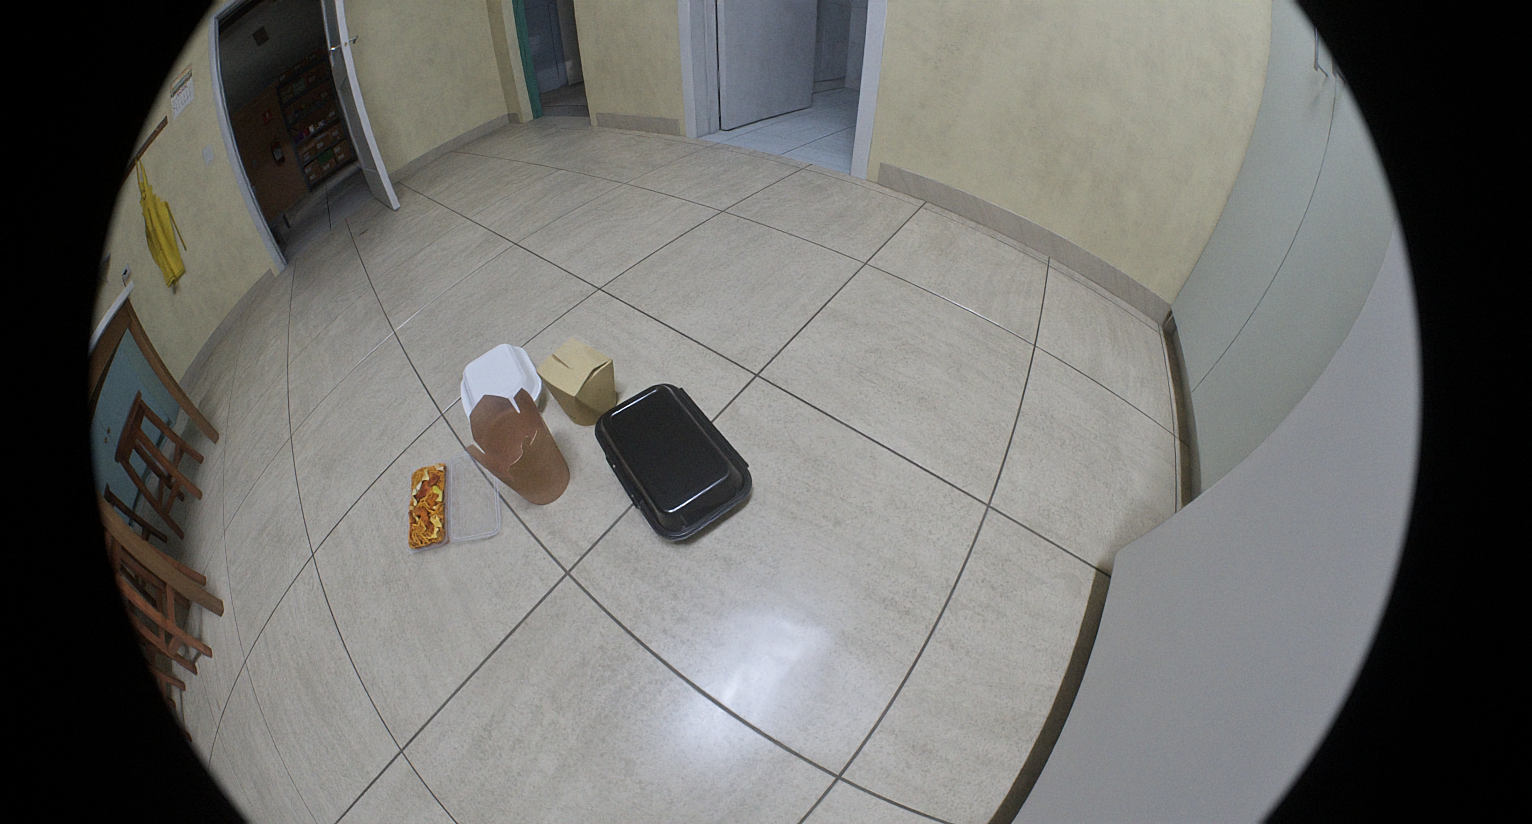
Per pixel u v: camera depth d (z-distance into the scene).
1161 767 0.113
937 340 0.797
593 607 0.480
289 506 0.495
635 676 0.426
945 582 0.500
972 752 0.342
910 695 0.406
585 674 0.421
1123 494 0.558
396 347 0.801
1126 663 0.272
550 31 2.741
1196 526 0.276
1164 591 0.281
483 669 0.403
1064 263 1.029
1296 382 0.237
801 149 1.498
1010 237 1.107
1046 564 0.499
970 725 0.368
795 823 0.303
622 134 1.722
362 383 0.725
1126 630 0.311
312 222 1.828
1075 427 0.657
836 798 0.323
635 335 0.800
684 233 1.049
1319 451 0.099
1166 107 0.507
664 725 0.387
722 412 0.685
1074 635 0.421
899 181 1.229
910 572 0.513
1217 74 0.307
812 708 0.404
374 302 0.940
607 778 0.332
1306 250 0.197
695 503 0.508
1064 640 0.420
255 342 0.888
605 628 0.463
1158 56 0.424
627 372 0.739
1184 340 0.696
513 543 0.528
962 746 0.350
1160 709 0.171
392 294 0.956
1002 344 0.795
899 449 0.638
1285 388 0.267
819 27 1.974
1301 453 0.127
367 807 0.175
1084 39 0.551
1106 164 0.752
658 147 1.541
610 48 1.455
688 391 0.712
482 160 1.738
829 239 1.029
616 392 0.710
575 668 0.424
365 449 0.611
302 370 0.762
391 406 0.683
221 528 0.387
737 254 0.978
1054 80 0.698
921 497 0.584
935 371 0.743
